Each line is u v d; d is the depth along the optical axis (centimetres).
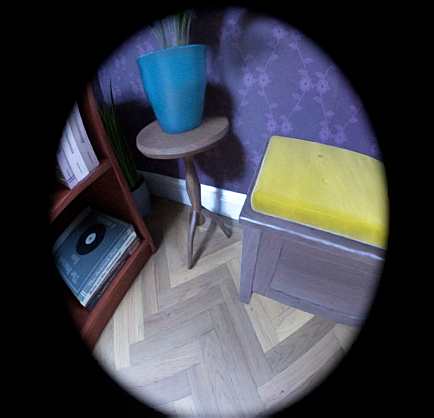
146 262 76.7
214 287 66.7
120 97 76.8
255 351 50.6
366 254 23.7
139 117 79.8
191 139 39.1
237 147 67.6
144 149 39.1
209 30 45.9
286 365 46.7
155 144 39.1
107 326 57.3
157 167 97.0
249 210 32.8
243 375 46.4
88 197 78.9
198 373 47.5
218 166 77.5
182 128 41.7
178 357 50.8
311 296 43.3
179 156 38.0
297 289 44.1
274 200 28.6
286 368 46.2
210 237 84.1
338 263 31.2
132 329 56.9
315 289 40.7
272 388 42.9
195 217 66.0
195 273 71.5
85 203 84.6
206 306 61.9
